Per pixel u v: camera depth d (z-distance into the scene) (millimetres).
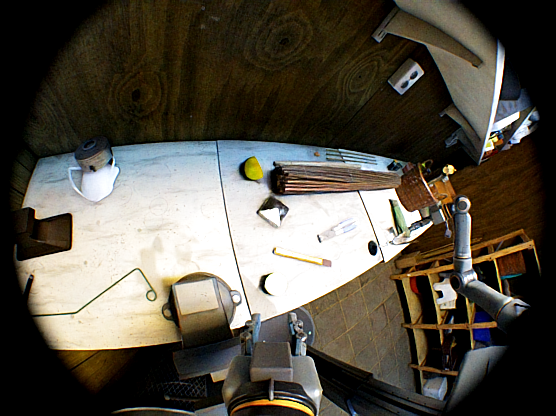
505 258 722
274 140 643
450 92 451
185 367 152
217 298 272
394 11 203
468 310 923
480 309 1028
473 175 1232
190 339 202
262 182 544
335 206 633
